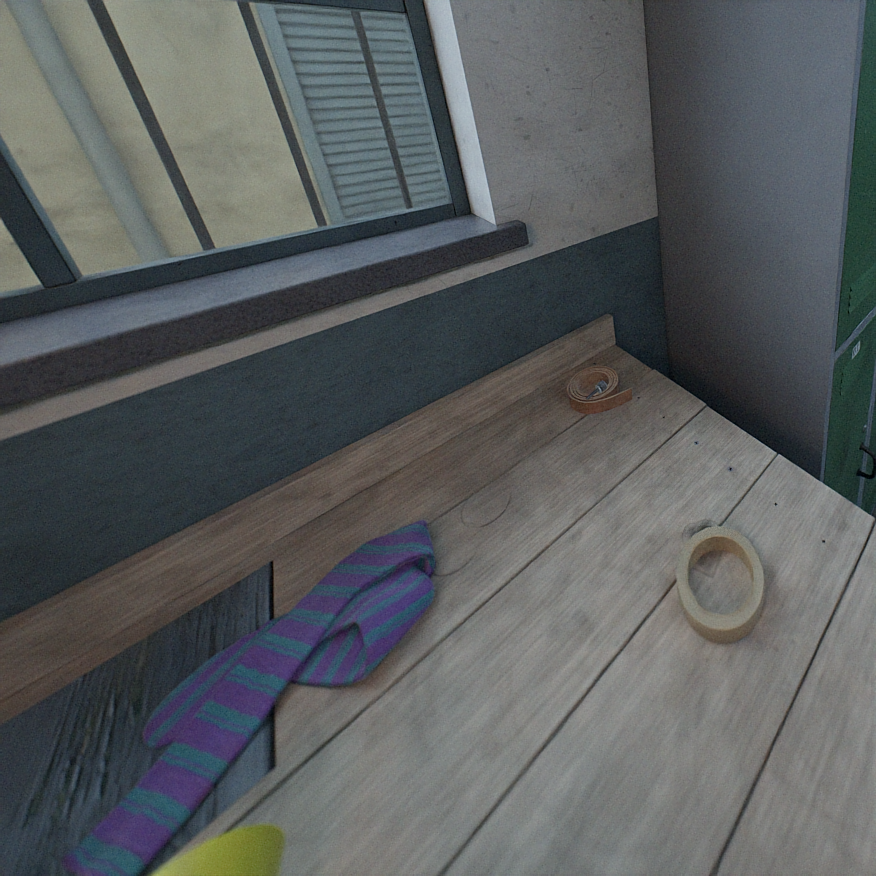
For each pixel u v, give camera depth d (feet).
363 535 1.724
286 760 1.138
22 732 1.212
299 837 1.017
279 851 0.918
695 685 1.243
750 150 2.340
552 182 2.420
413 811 1.046
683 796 1.049
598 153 2.621
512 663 1.311
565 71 2.348
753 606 1.362
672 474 1.931
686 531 1.679
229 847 0.860
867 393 3.124
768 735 1.141
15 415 1.241
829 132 1.978
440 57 2.150
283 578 1.580
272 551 1.678
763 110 2.209
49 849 1.015
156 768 1.120
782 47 2.036
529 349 2.519
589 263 2.735
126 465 1.420
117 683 1.307
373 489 1.927
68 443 1.322
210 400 1.541
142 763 1.143
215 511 1.610
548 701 1.225
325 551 1.668
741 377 2.915
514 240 2.213
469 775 1.098
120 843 0.995
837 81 1.887
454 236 2.064
